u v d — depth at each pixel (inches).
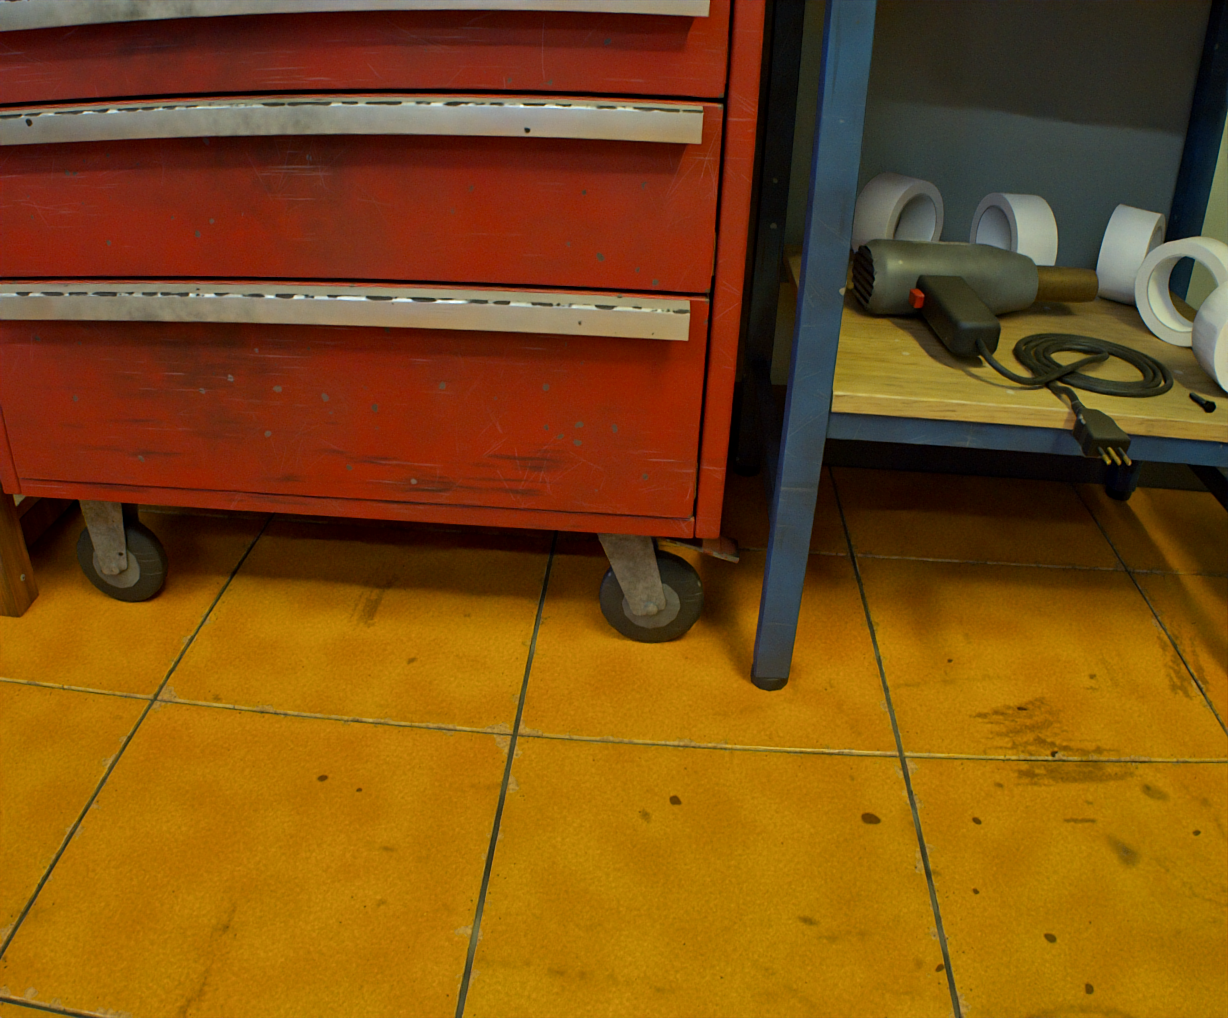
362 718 36.18
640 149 29.60
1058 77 43.99
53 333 33.62
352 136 29.90
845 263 30.38
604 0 26.67
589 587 43.89
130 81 29.31
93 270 32.42
